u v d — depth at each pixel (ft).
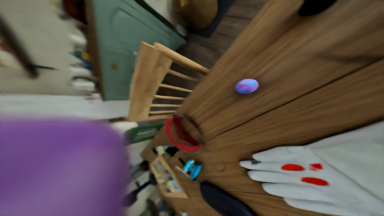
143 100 1.011
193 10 2.298
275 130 0.496
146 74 0.723
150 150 1.994
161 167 1.642
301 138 0.436
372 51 0.295
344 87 0.338
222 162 0.768
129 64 3.264
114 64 3.005
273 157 0.488
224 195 0.755
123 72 3.383
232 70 0.587
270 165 0.504
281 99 0.458
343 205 0.364
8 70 2.758
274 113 0.485
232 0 2.344
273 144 0.513
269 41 0.449
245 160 0.625
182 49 3.813
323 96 0.373
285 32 0.410
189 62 0.788
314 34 0.361
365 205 0.327
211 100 0.732
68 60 3.222
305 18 0.368
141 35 2.711
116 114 6.434
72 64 3.198
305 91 0.402
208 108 0.765
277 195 0.513
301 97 0.413
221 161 0.773
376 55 0.292
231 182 0.744
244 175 0.659
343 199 0.359
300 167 0.426
